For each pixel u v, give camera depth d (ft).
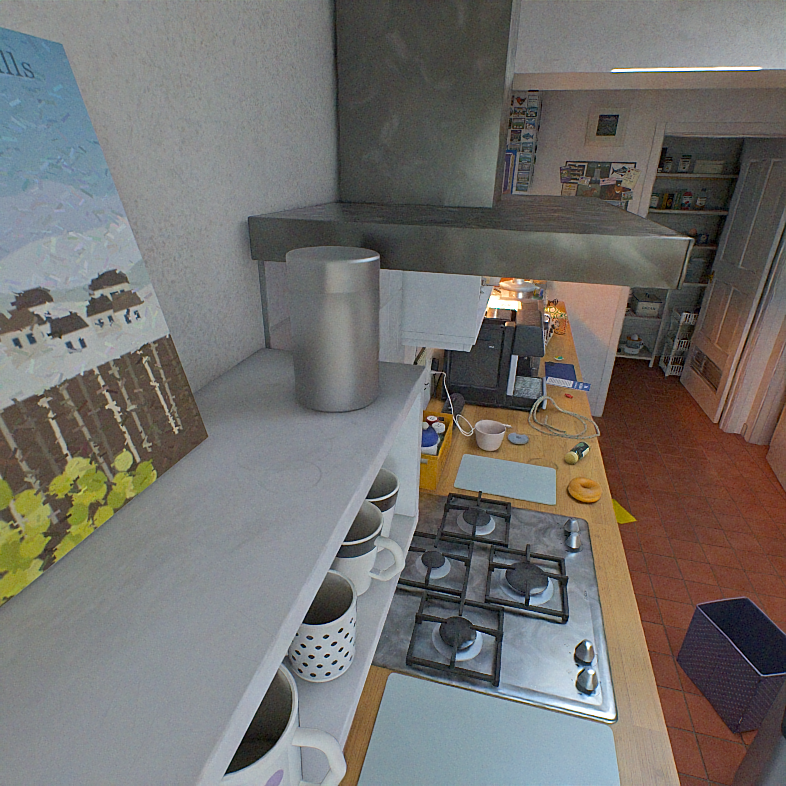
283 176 2.037
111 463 1.043
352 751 2.692
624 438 12.010
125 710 0.679
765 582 7.859
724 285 13.096
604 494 4.891
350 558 1.592
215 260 1.655
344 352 1.430
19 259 0.892
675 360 16.109
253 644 0.777
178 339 1.521
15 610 0.825
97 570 0.909
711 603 6.210
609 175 10.756
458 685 3.043
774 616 7.256
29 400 0.889
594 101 10.324
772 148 11.377
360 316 1.409
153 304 1.190
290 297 1.432
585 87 6.872
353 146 2.480
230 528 1.022
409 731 2.775
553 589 3.742
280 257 1.785
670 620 7.148
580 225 1.734
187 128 1.444
